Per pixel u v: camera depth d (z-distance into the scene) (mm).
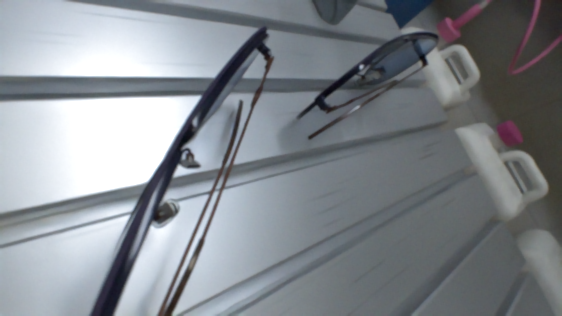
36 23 111
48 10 115
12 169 89
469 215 234
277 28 205
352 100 142
